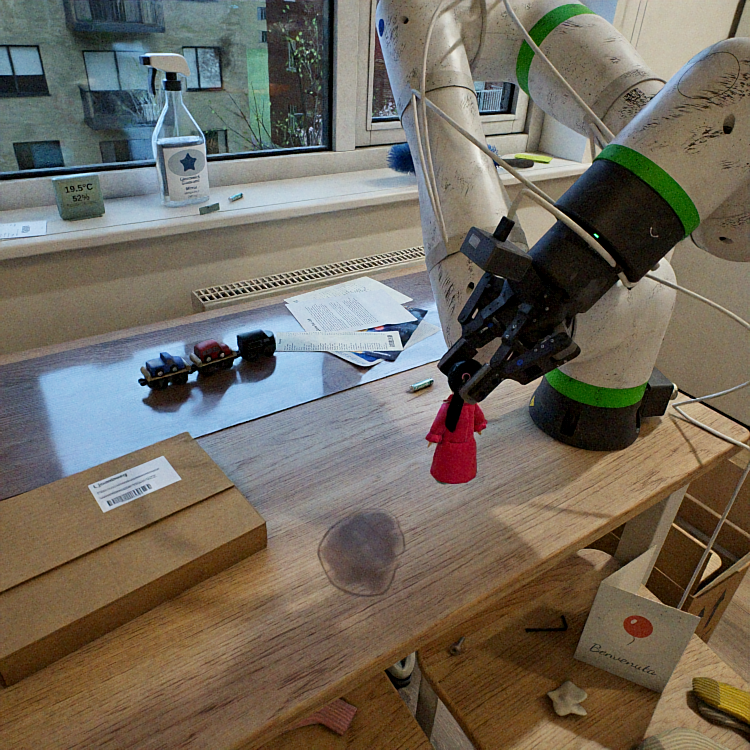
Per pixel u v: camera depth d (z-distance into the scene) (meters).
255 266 1.306
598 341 0.709
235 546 0.611
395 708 0.792
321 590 0.601
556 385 0.815
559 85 0.738
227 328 1.052
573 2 0.774
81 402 0.846
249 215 1.205
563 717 0.792
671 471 0.784
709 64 0.467
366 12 1.375
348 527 0.673
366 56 1.424
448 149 0.715
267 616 0.573
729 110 0.455
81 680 0.511
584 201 0.491
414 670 1.315
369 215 1.412
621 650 0.820
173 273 1.209
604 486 0.753
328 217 1.352
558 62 0.736
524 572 0.634
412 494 0.724
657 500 0.762
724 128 0.456
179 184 1.186
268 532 0.662
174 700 0.501
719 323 2.084
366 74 1.446
